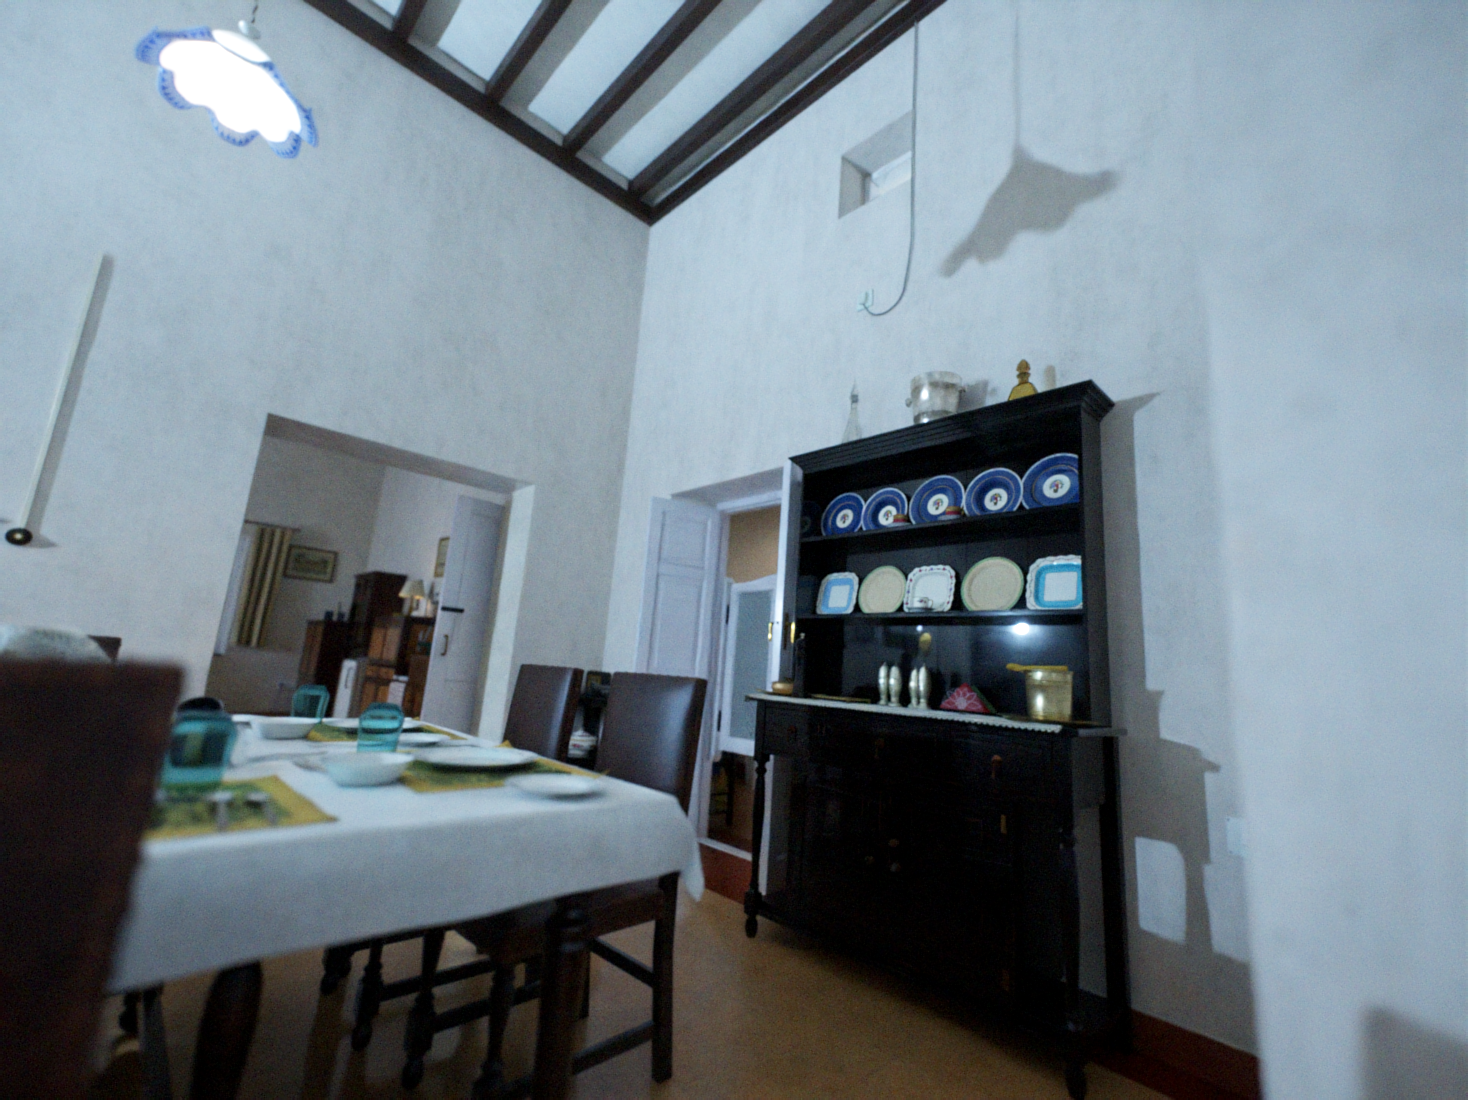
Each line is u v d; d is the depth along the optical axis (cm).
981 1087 167.5
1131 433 223.2
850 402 318.4
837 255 344.2
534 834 102.1
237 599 813.5
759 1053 174.8
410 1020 153.6
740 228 412.8
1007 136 281.6
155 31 149.9
